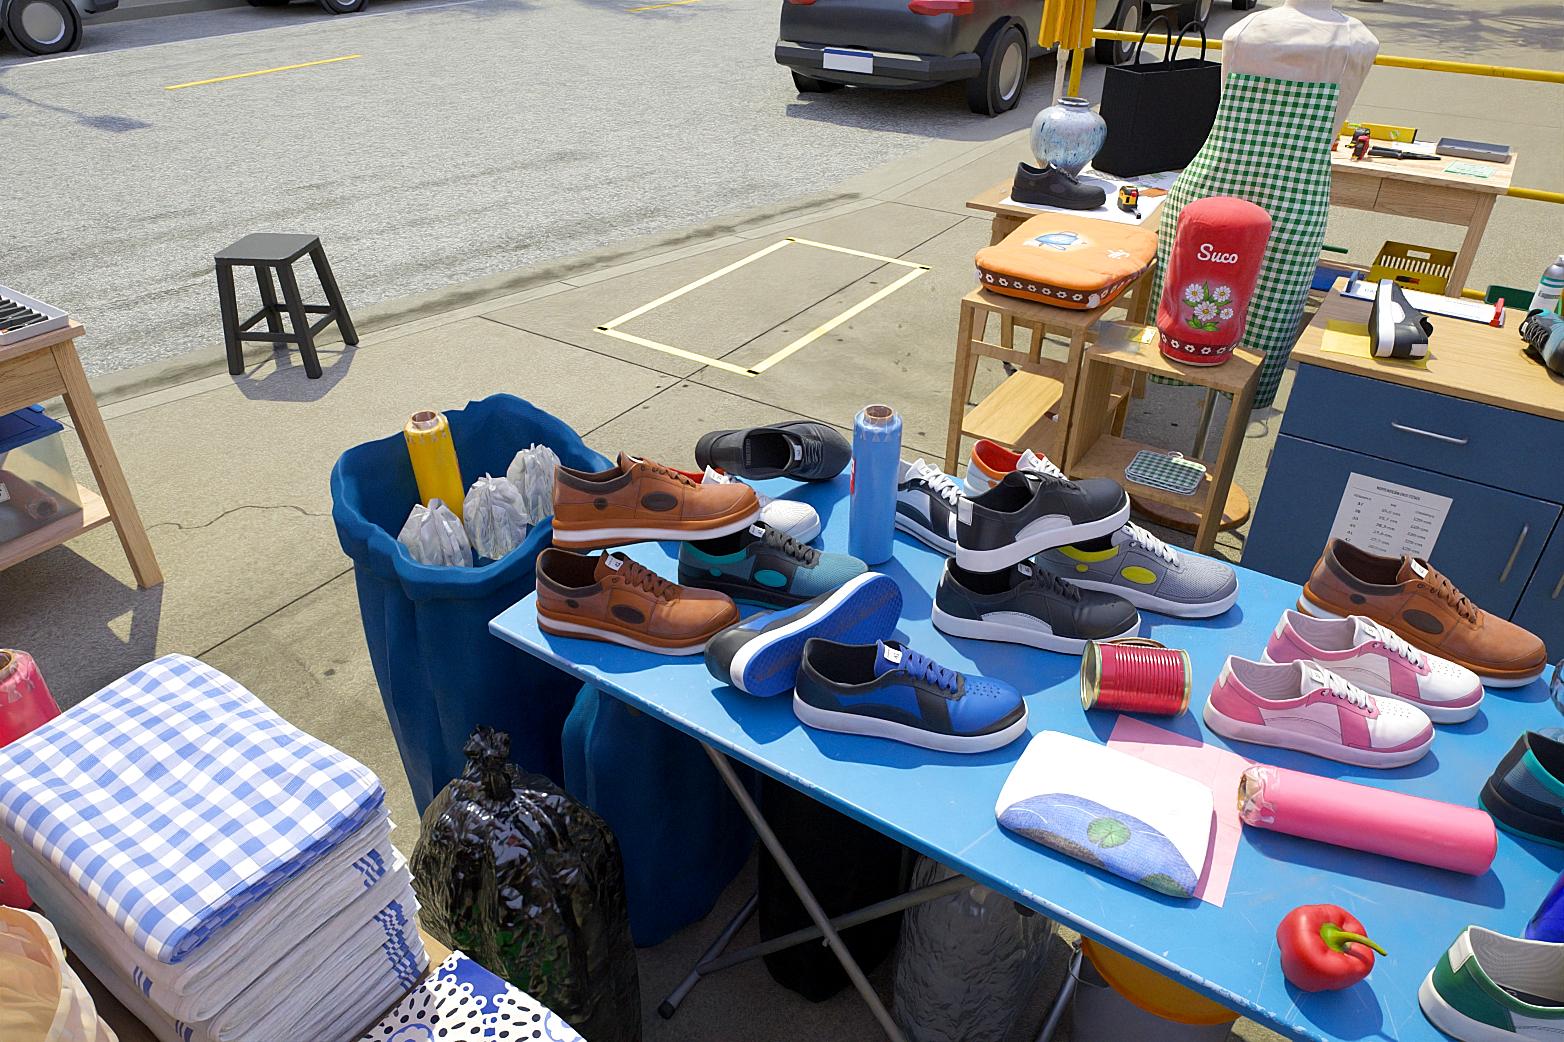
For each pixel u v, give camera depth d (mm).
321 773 909
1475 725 1300
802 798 1519
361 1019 985
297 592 2769
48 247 5225
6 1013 724
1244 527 3035
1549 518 2190
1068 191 3240
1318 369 2323
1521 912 1068
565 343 4186
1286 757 1255
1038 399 3159
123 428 3562
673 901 1812
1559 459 2130
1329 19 2369
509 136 7231
